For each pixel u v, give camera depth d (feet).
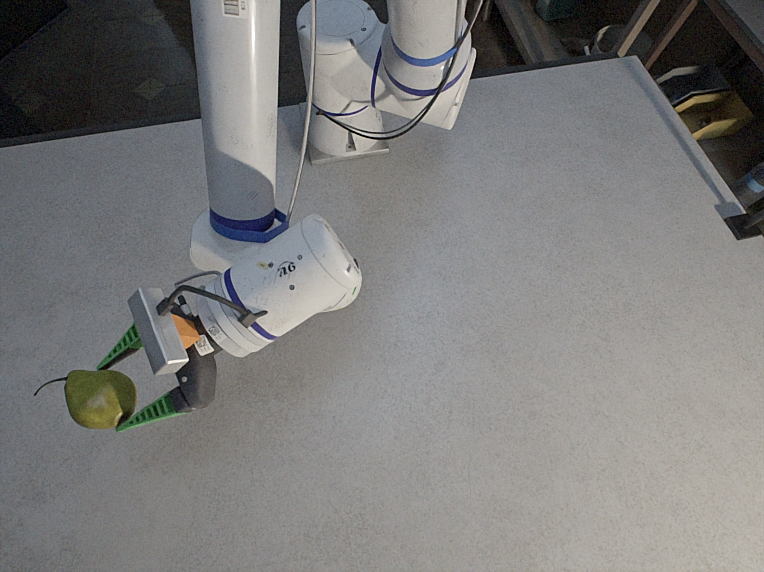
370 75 2.604
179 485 2.352
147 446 2.431
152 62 7.152
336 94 2.821
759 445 2.537
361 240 3.048
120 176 3.219
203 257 1.896
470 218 3.157
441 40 2.018
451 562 2.239
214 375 1.577
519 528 2.315
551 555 2.266
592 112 3.655
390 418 2.537
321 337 2.735
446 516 2.328
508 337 2.774
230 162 1.569
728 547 2.308
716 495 2.415
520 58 7.479
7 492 2.312
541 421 2.557
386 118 3.552
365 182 3.266
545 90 3.751
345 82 2.690
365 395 2.589
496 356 2.718
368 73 2.601
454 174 3.326
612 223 3.177
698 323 2.857
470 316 2.828
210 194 1.718
